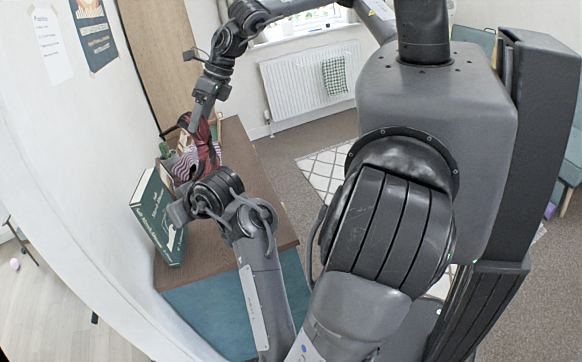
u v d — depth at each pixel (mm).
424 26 297
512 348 906
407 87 278
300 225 1894
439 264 199
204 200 451
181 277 727
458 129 247
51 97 480
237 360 1046
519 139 290
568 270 1072
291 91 2737
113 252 599
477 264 416
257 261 421
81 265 478
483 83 262
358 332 217
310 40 2670
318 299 237
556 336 834
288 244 771
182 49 1327
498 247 393
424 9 294
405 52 333
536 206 324
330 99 2906
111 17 1025
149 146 1241
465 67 307
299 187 2216
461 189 281
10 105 307
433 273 194
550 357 769
